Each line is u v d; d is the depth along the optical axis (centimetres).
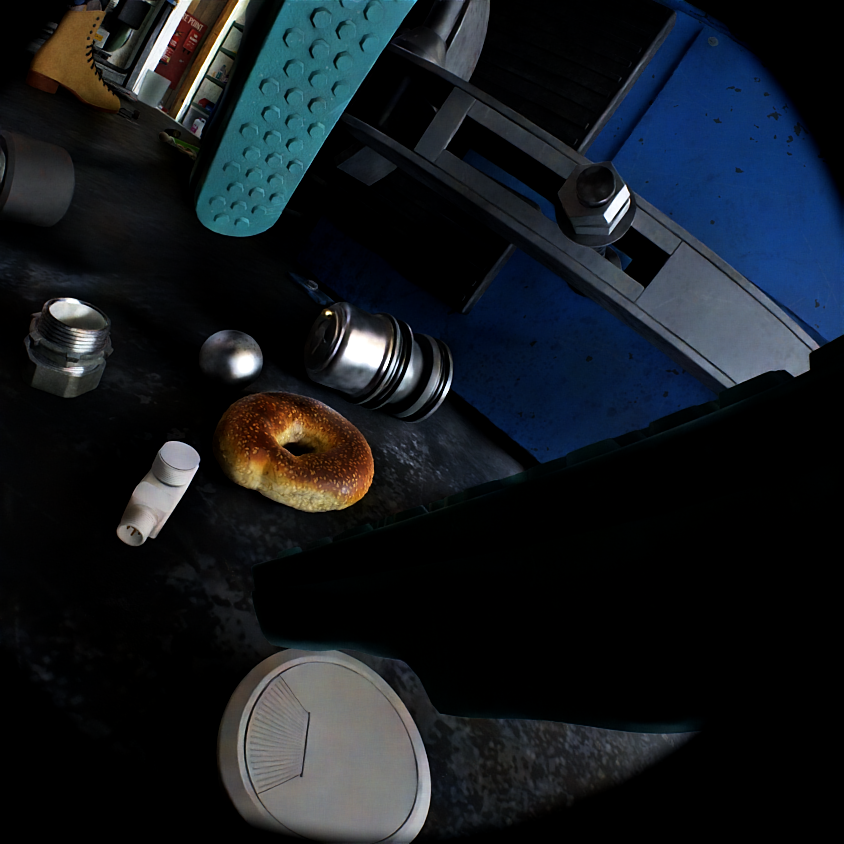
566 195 25.3
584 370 49.5
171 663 13.3
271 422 25.1
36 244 29.8
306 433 27.3
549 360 51.2
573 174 25.2
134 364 25.7
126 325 28.7
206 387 28.4
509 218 32.0
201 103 547.8
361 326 34.3
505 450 54.6
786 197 38.9
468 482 39.9
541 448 51.9
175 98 601.0
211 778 10.7
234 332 28.1
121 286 32.6
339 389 36.6
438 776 14.6
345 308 35.2
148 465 20.0
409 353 36.2
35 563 13.1
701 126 42.4
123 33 173.9
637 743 21.3
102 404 21.4
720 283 29.5
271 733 11.0
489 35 49.8
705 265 29.5
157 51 224.4
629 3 42.2
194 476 21.3
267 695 12.0
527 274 52.1
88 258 33.0
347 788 10.6
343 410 37.4
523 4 47.4
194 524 18.8
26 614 11.5
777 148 38.9
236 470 21.8
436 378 37.8
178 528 18.1
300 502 23.0
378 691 14.2
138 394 23.8
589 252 31.3
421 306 58.3
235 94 6.1
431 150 32.3
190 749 11.2
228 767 9.6
